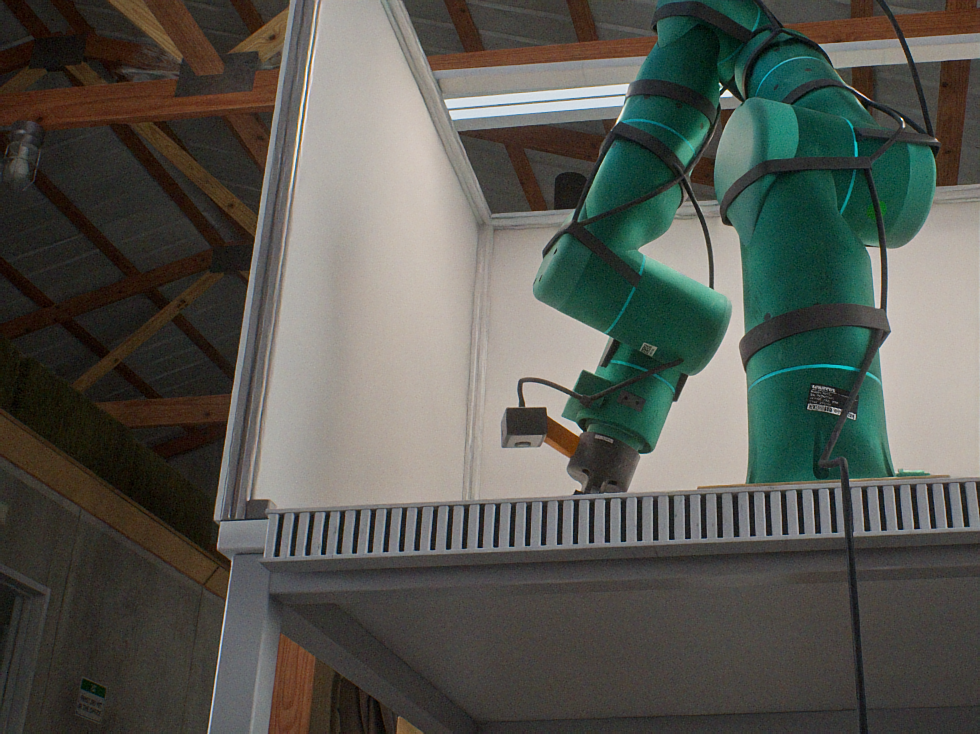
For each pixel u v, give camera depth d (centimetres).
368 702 452.1
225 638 109.2
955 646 145.1
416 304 176.9
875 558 107.4
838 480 110.9
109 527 610.4
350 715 449.4
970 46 181.0
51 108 444.6
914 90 601.1
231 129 839.2
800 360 120.6
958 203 212.2
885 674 156.6
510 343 208.1
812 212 127.2
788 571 107.6
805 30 422.8
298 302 133.9
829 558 107.7
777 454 117.4
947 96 459.8
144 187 934.2
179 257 1007.9
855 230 135.9
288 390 129.9
